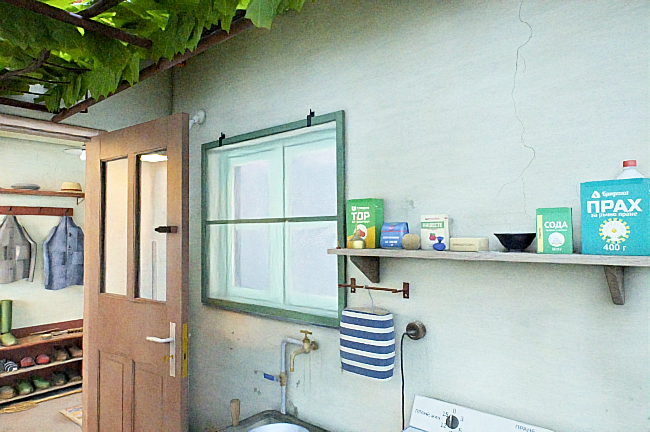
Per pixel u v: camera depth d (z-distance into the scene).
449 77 1.512
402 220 1.622
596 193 1.094
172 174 1.892
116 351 2.123
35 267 4.011
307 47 1.969
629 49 1.171
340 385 1.796
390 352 1.534
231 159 2.301
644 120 1.146
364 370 1.558
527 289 1.327
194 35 1.238
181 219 1.847
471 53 1.462
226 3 1.136
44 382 3.829
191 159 2.579
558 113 1.282
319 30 1.923
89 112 2.359
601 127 1.210
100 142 2.271
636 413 1.142
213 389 2.378
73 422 3.290
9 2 1.106
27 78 1.892
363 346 1.561
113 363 2.143
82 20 1.228
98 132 2.382
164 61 1.438
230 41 2.353
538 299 1.306
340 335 1.643
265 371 2.103
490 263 1.403
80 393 3.885
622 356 1.165
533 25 1.334
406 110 1.622
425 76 1.573
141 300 2.011
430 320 1.537
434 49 1.552
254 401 2.151
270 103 2.126
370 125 1.728
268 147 2.109
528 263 1.327
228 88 2.355
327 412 1.839
